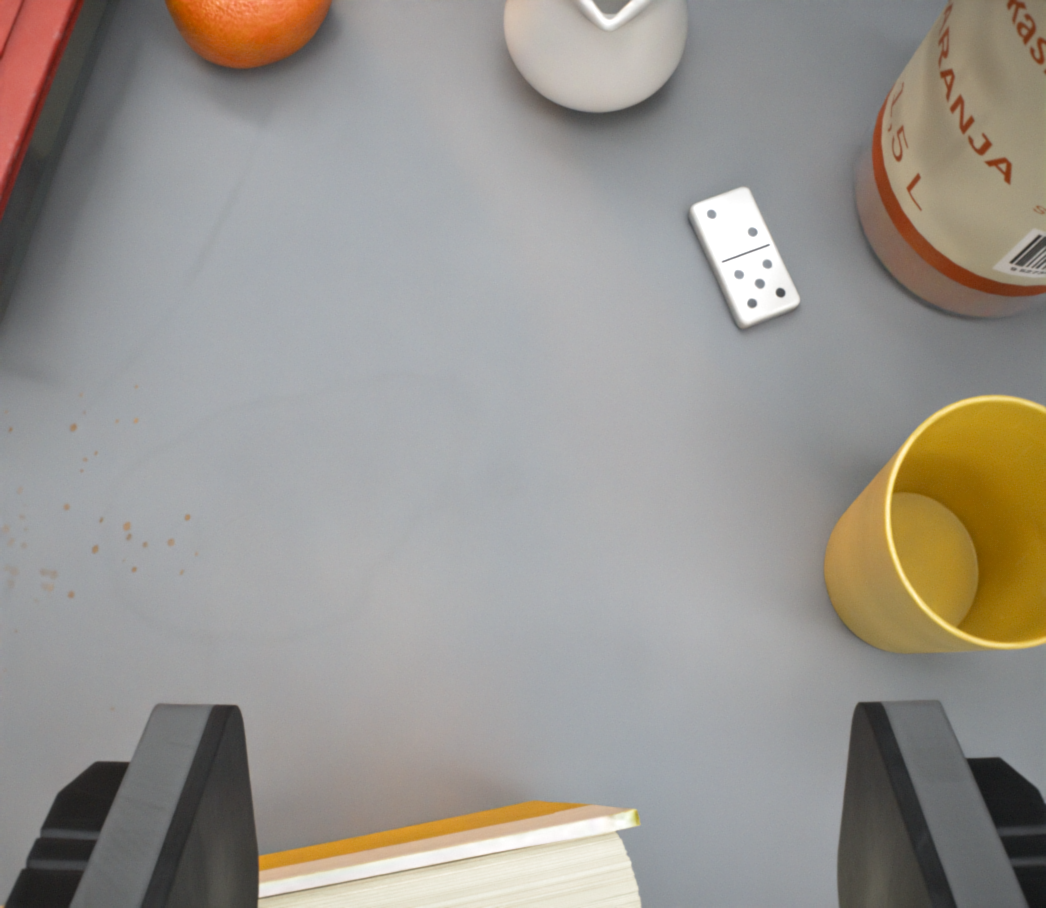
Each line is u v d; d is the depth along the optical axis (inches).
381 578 20.45
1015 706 20.61
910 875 4.22
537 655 20.36
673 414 21.17
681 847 19.95
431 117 21.87
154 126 21.59
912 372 21.52
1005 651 20.76
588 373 21.21
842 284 21.73
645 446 21.05
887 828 4.54
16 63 19.06
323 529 20.53
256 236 21.33
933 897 3.98
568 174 21.81
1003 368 21.63
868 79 22.45
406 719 20.08
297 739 19.93
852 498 21.08
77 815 4.65
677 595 20.65
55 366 20.77
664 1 19.52
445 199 21.61
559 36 19.90
